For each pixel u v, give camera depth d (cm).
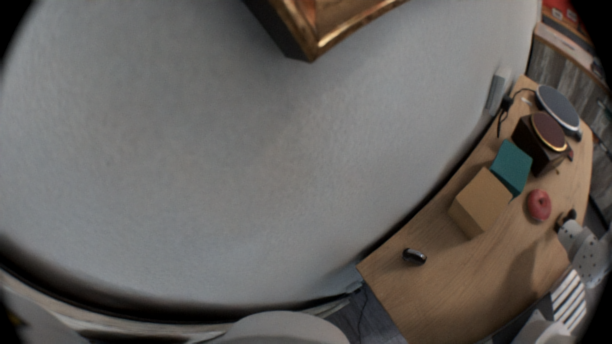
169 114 7.3
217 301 24.3
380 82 11.9
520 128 25.2
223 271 18.8
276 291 32.6
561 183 16.0
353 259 43.3
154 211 10.0
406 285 31.9
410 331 26.2
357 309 98.6
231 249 16.7
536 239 18.1
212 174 10.7
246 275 21.9
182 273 15.6
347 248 33.7
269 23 5.7
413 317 27.6
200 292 20.0
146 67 5.4
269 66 8.2
